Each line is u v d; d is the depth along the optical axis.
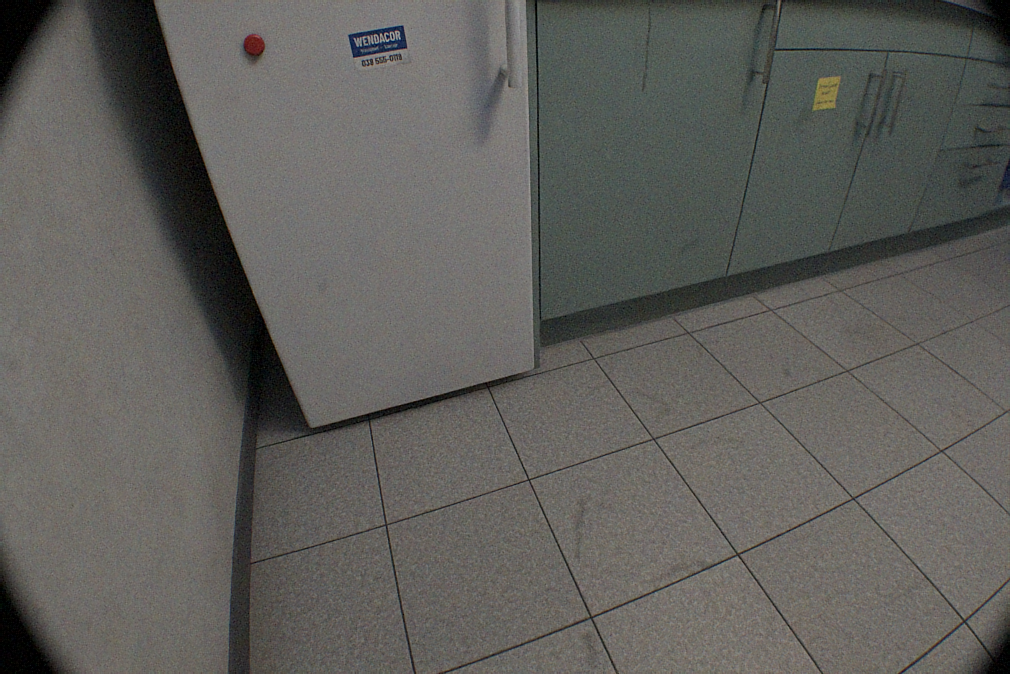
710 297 1.480
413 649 0.775
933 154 1.375
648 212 1.143
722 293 1.489
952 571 0.810
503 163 0.908
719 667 0.732
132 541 0.545
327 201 0.839
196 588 0.669
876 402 1.162
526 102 0.860
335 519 0.972
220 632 0.698
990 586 0.771
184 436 0.773
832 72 1.087
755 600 0.813
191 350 0.889
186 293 0.924
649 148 1.048
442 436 1.136
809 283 1.594
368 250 0.915
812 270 1.579
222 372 1.033
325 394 1.067
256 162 0.764
